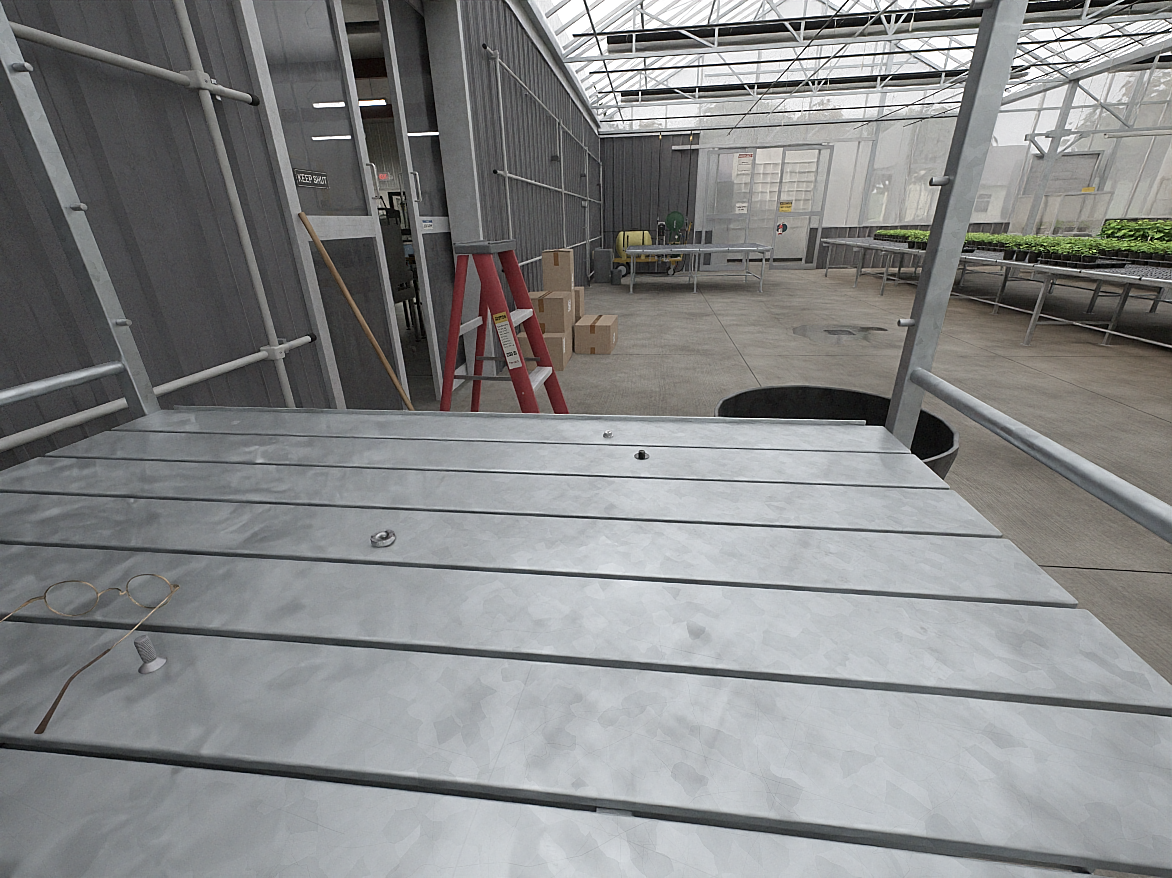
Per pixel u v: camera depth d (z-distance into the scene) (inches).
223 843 12.37
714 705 15.45
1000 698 15.85
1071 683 15.95
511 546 23.23
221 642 18.30
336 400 88.50
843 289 369.40
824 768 13.65
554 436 34.95
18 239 45.05
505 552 22.81
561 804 20.68
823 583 20.43
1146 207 454.70
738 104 462.45
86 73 50.08
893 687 16.20
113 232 52.75
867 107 440.56
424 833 12.43
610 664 17.30
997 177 461.25
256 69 69.39
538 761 13.99
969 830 12.26
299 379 80.85
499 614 19.23
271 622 19.15
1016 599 19.49
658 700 15.65
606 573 21.38
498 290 84.19
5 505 27.90
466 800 13.10
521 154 208.03
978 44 26.55
